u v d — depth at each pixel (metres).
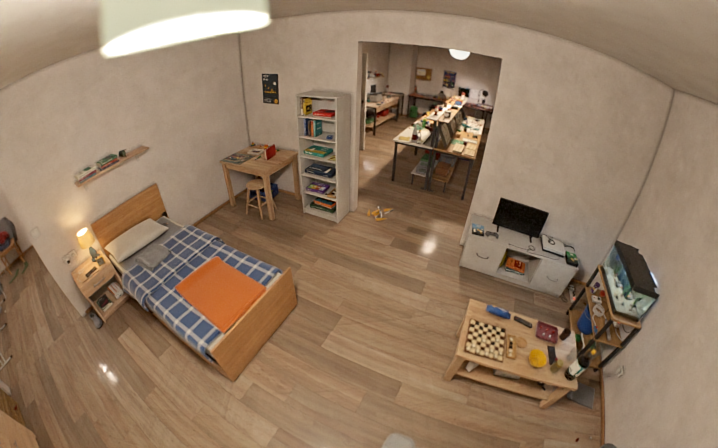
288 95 3.310
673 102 1.307
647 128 1.633
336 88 2.995
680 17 0.286
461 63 7.393
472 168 5.386
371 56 6.733
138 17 0.264
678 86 1.075
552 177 2.440
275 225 3.607
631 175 1.949
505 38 1.953
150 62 2.143
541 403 1.726
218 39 2.804
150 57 2.114
